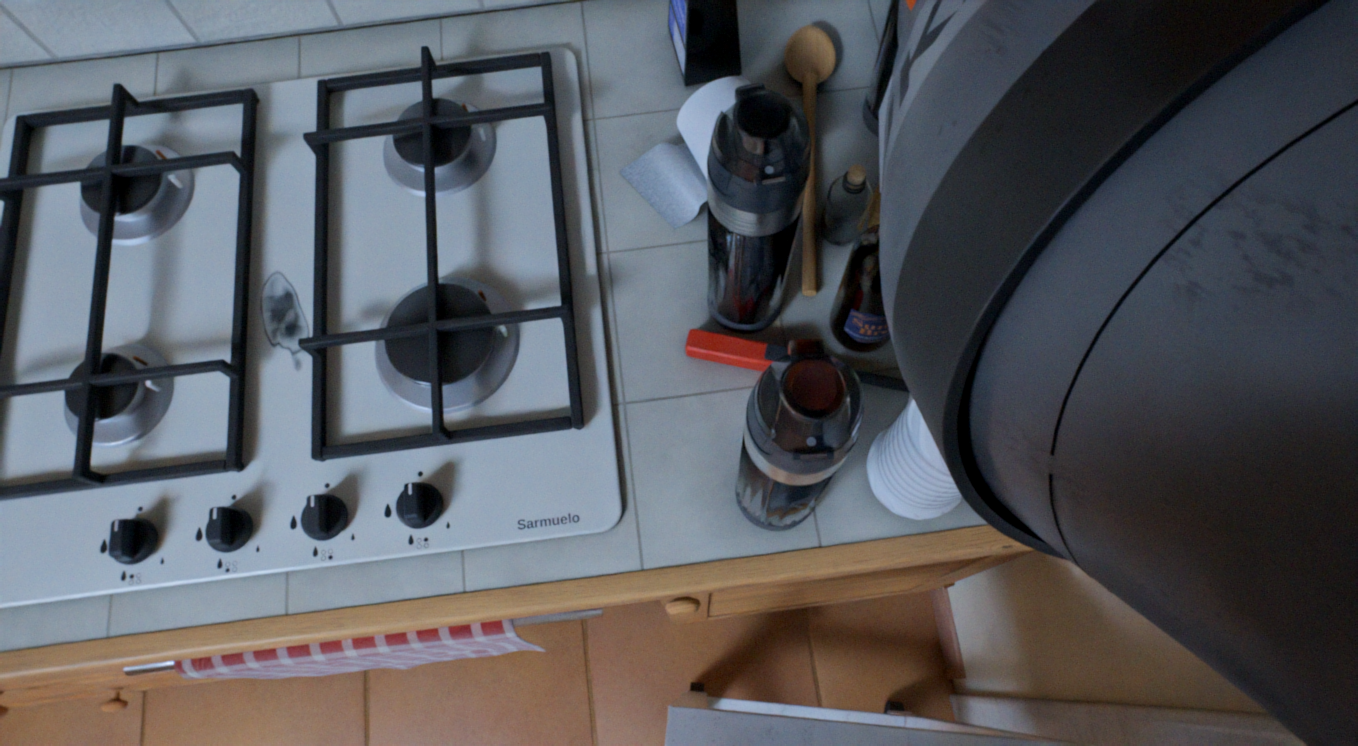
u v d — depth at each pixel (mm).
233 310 795
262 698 1562
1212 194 106
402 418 775
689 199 829
